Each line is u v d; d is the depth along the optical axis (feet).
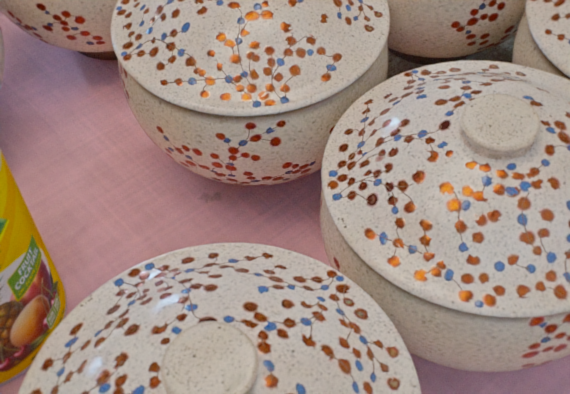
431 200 0.965
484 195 0.954
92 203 1.402
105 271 1.314
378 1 1.267
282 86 1.147
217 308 0.864
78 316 0.930
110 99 1.559
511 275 0.936
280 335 0.842
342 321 0.894
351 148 1.069
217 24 1.162
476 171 0.968
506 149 0.952
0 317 1.101
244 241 1.343
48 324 1.206
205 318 0.853
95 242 1.350
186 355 0.795
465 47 1.449
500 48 1.633
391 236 0.976
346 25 1.203
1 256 1.048
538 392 1.168
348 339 0.875
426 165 0.987
